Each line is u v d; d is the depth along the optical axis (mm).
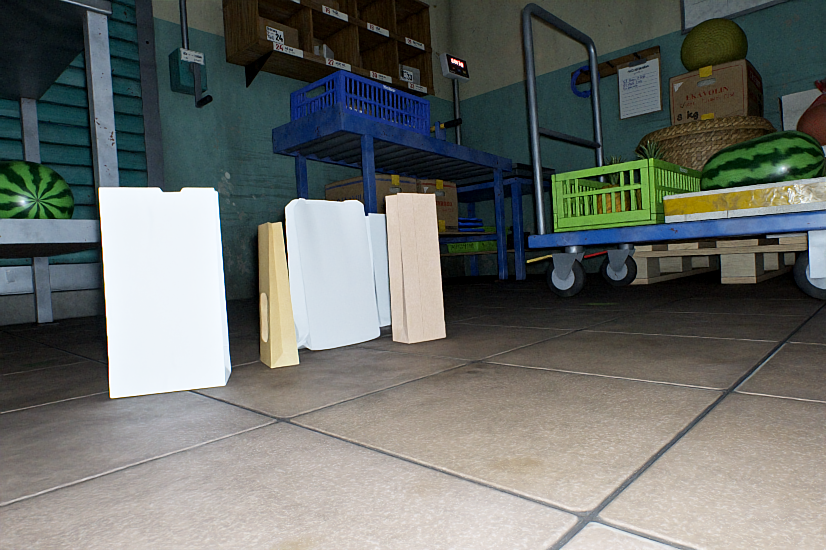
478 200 3504
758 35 2448
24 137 1647
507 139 3434
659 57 2705
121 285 612
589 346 760
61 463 404
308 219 876
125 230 616
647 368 603
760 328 829
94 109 1138
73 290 1922
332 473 354
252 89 2557
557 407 474
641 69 2770
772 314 975
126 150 2099
